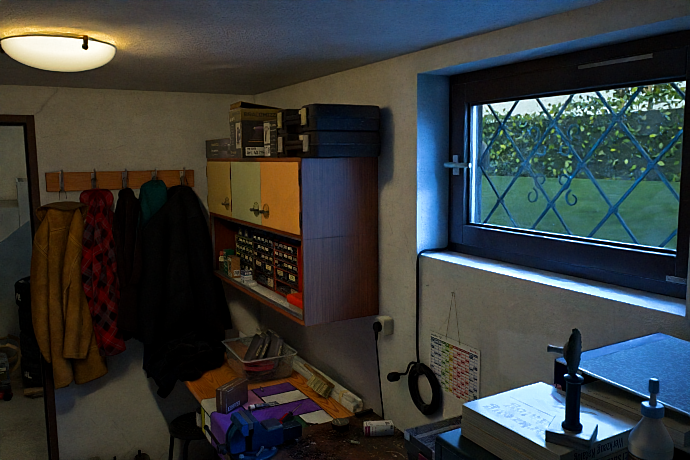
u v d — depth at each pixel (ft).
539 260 6.017
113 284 9.977
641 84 4.927
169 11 4.820
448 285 6.588
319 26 5.434
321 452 7.038
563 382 3.701
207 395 8.970
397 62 7.150
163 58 7.086
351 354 8.671
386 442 7.266
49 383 10.132
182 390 11.304
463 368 6.442
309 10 4.836
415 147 6.950
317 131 6.985
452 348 6.586
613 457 2.953
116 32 5.600
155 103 10.542
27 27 5.349
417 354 7.104
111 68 7.827
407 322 7.344
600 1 4.648
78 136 9.995
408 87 6.989
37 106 9.658
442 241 7.243
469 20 5.256
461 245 7.061
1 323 17.239
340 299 7.613
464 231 6.906
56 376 9.722
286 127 7.645
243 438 6.876
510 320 5.784
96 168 10.181
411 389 7.230
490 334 6.047
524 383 5.678
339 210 7.475
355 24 5.367
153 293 10.048
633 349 3.830
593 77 5.248
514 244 6.223
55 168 9.876
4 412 14.201
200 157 11.025
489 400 3.386
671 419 3.161
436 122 7.021
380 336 7.927
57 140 9.849
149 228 10.158
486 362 6.129
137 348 10.818
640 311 4.557
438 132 7.050
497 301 5.925
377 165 7.680
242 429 6.755
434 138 7.030
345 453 7.008
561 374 3.684
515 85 6.058
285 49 6.578
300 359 10.029
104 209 10.019
